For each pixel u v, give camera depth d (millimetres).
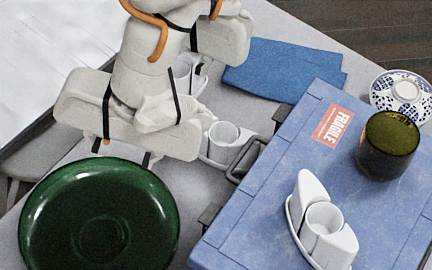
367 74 1401
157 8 813
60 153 1604
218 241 1015
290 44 1424
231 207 1044
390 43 2580
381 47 2568
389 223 1045
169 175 1254
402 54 2556
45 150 1607
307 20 2614
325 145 1109
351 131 1126
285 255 1008
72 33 1563
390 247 1025
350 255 919
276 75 1379
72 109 975
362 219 1046
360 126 1132
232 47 1177
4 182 1698
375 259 1013
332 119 1136
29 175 1570
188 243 1189
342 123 1133
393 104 1271
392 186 1078
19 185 2187
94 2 1614
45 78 1495
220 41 1182
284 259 1005
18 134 1420
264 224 1032
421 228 1046
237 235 1020
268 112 1338
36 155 1598
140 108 904
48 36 1554
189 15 871
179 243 1188
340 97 1162
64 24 1575
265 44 1420
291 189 1065
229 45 1178
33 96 1469
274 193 1059
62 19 1582
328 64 1404
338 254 933
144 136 991
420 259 1020
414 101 1272
